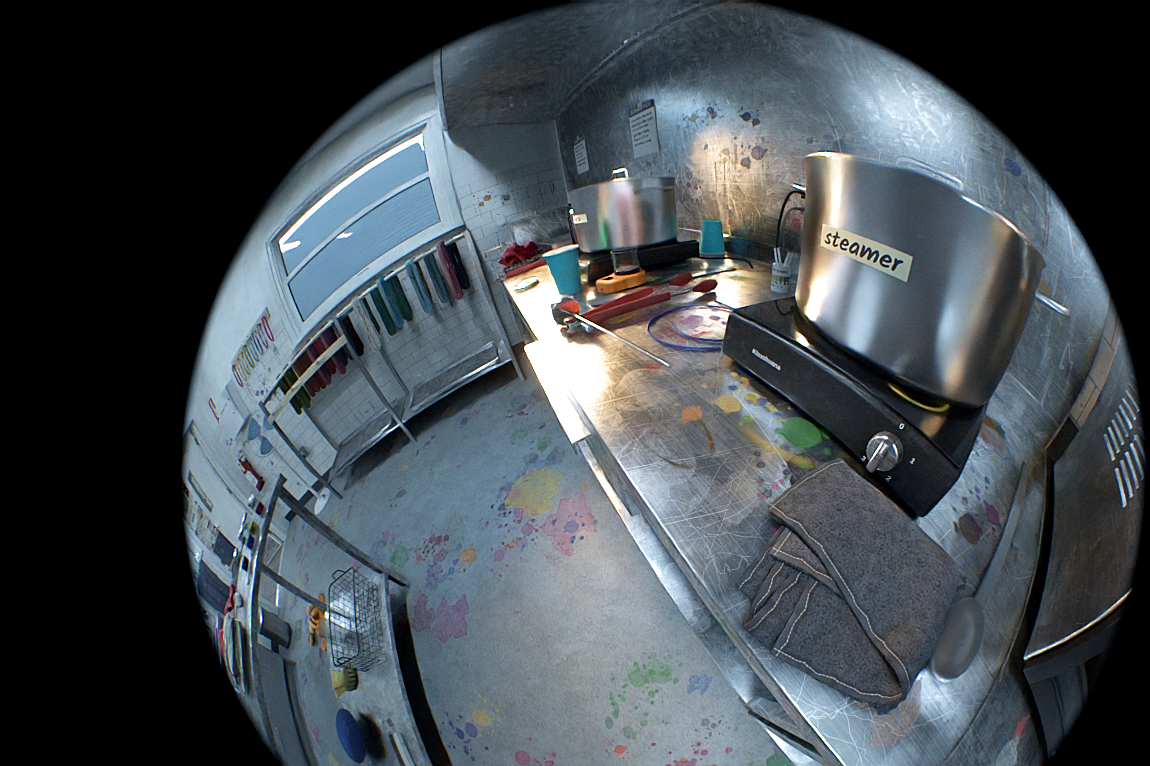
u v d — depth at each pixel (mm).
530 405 1831
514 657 923
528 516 1315
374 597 854
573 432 388
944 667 126
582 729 760
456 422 1840
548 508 1335
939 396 196
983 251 80
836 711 137
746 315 312
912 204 99
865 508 195
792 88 204
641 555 1166
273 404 867
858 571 167
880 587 157
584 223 594
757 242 688
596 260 614
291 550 1198
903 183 91
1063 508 126
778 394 328
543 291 683
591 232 608
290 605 866
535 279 758
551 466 1489
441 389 1702
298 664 588
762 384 340
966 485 225
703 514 243
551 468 1481
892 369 212
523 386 1987
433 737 648
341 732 333
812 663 150
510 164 1122
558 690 851
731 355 355
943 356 168
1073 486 111
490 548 1221
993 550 174
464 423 1816
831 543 182
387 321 1270
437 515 1354
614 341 434
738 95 311
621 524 1258
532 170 1245
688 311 485
